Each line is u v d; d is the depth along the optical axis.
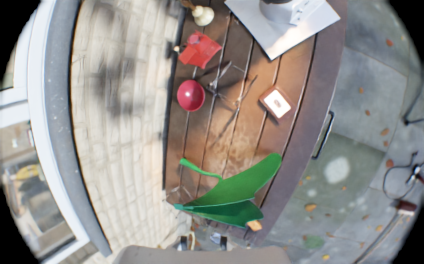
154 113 0.694
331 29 0.351
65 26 0.212
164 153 0.860
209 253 0.153
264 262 0.133
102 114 0.450
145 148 0.705
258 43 0.464
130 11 0.386
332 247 1.074
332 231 1.050
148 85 0.599
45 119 0.316
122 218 0.653
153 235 0.985
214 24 0.503
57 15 0.179
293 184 0.535
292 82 0.455
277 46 0.432
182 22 0.624
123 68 0.463
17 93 0.209
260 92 0.507
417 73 0.467
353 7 0.600
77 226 0.476
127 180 0.640
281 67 0.457
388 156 0.737
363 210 0.891
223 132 0.602
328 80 0.404
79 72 0.327
